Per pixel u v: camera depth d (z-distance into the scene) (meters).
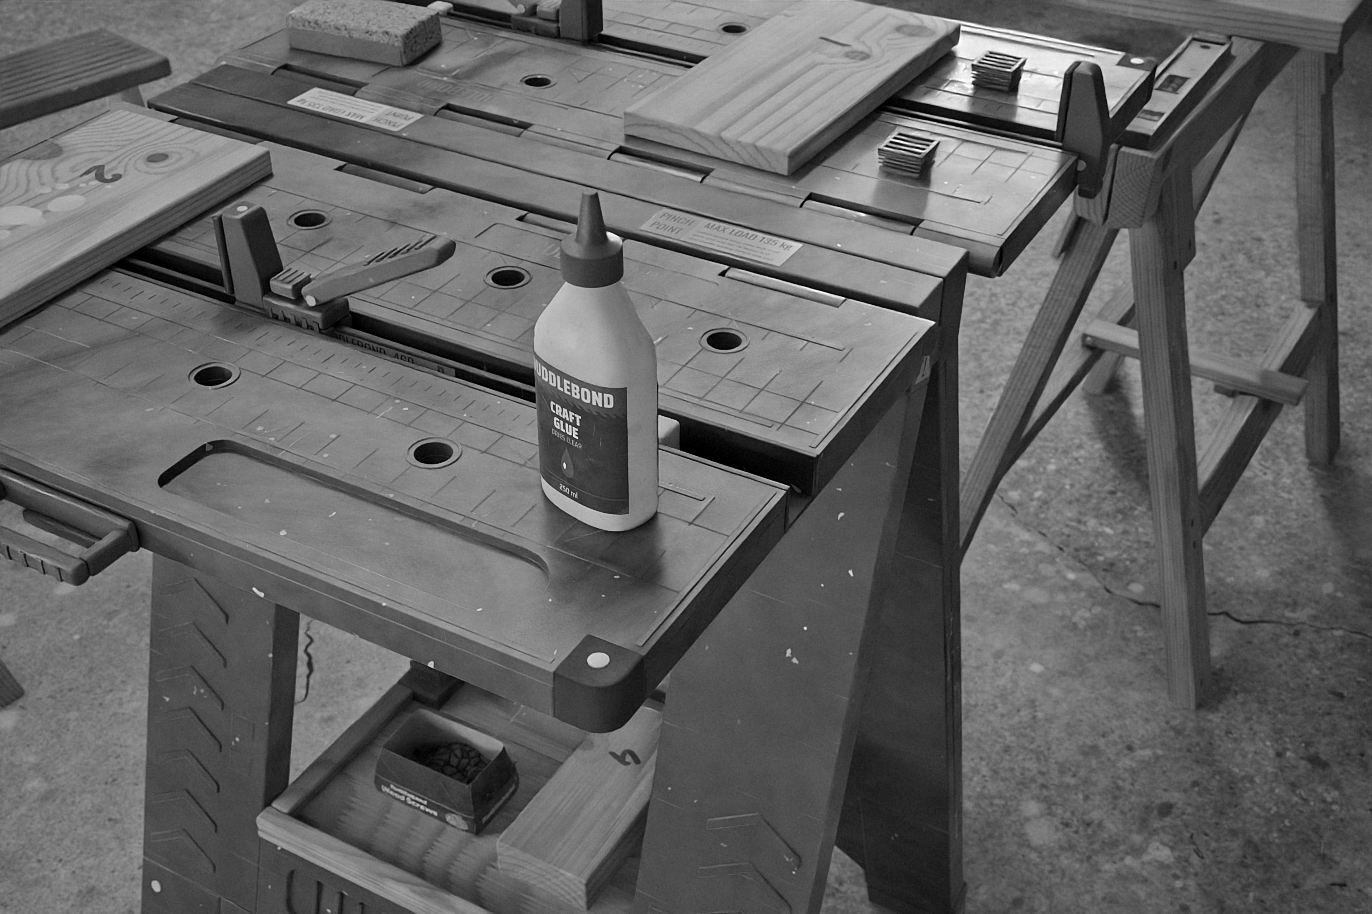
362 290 0.957
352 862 1.382
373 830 1.428
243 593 1.381
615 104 1.266
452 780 1.405
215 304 1.010
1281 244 3.032
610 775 1.430
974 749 1.968
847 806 1.638
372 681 2.059
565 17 1.365
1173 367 1.820
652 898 1.255
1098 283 2.909
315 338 0.977
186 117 1.254
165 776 1.487
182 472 0.875
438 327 0.989
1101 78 1.180
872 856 1.691
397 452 0.881
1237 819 1.880
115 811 1.881
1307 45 1.870
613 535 0.822
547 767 1.490
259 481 0.869
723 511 0.839
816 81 1.254
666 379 0.942
